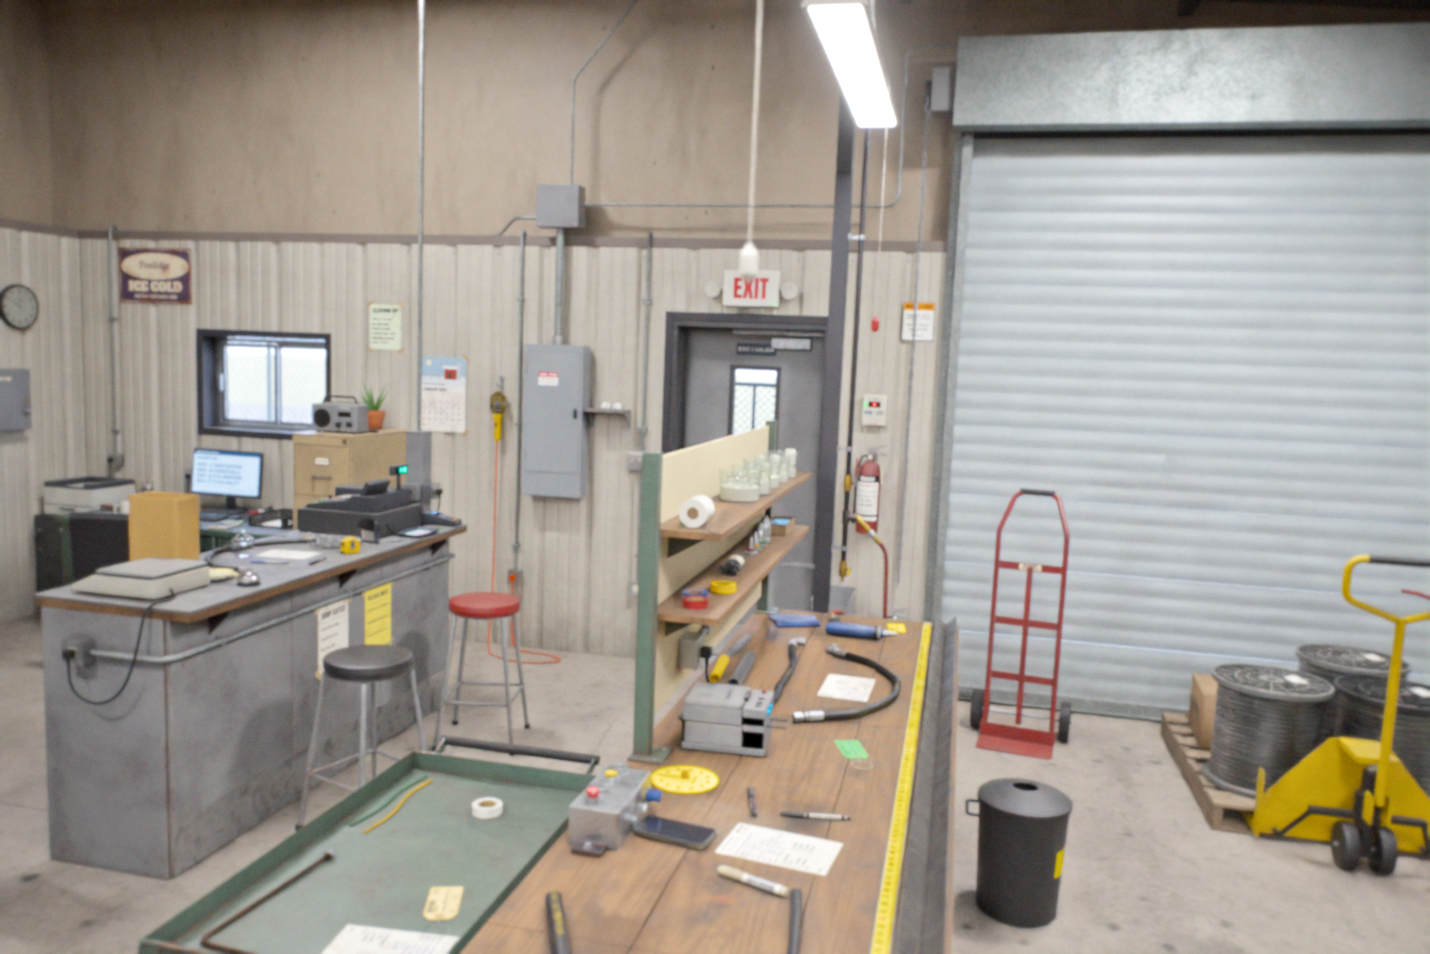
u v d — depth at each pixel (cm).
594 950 168.4
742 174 611.5
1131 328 557.1
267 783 407.8
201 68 686.4
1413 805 413.5
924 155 567.2
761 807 224.7
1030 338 569.6
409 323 660.9
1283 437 544.2
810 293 598.0
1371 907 376.2
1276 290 539.2
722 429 638.9
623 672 618.8
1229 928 358.0
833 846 207.6
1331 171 528.9
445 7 642.5
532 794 250.7
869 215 597.4
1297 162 532.0
